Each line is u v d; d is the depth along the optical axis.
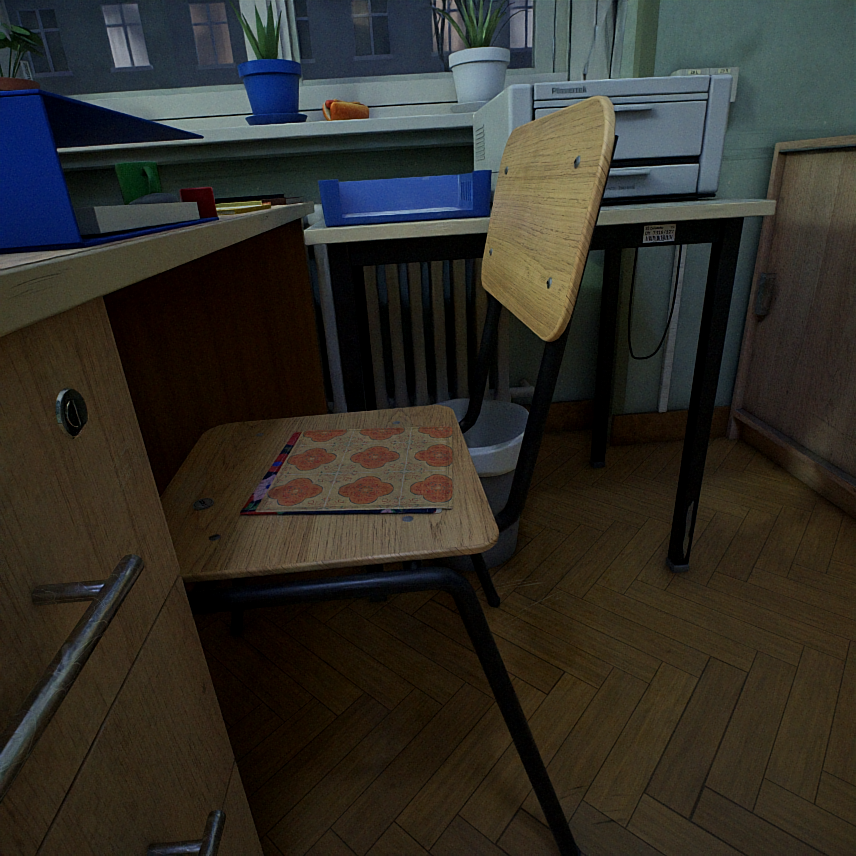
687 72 1.289
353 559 0.526
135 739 0.345
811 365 1.360
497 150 0.960
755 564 1.160
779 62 1.333
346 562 0.526
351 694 0.922
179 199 1.486
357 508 0.601
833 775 0.749
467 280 1.626
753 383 1.590
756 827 0.696
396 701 0.904
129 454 0.370
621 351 1.597
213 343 1.371
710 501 1.389
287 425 0.835
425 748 0.825
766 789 0.738
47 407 0.286
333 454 0.726
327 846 0.707
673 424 1.684
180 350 1.372
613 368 1.631
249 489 0.660
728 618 1.026
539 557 1.226
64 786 0.273
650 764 0.781
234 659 1.006
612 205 0.938
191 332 1.356
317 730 0.863
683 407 1.684
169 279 1.304
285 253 1.300
